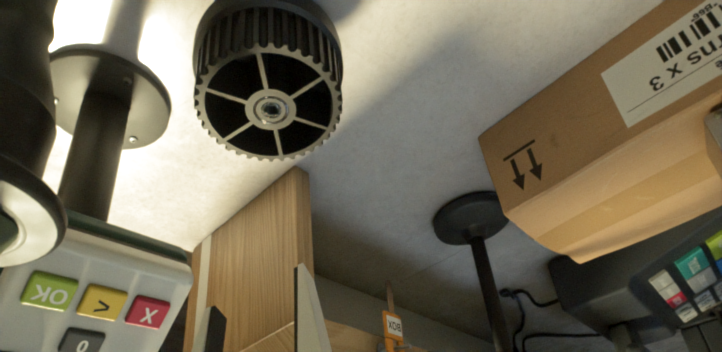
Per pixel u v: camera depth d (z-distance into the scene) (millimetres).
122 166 407
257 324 396
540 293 778
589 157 350
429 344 777
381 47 340
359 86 367
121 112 338
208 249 501
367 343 382
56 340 219
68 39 306
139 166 409
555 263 664
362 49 339
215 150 405
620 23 351
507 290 739
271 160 304
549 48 361
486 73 373
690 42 320
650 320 708
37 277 201
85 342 223
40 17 168
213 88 253
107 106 329
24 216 134
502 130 413
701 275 650
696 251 590
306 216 416
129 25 303
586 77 368
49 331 215
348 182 466
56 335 218
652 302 676
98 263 215
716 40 308
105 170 309
